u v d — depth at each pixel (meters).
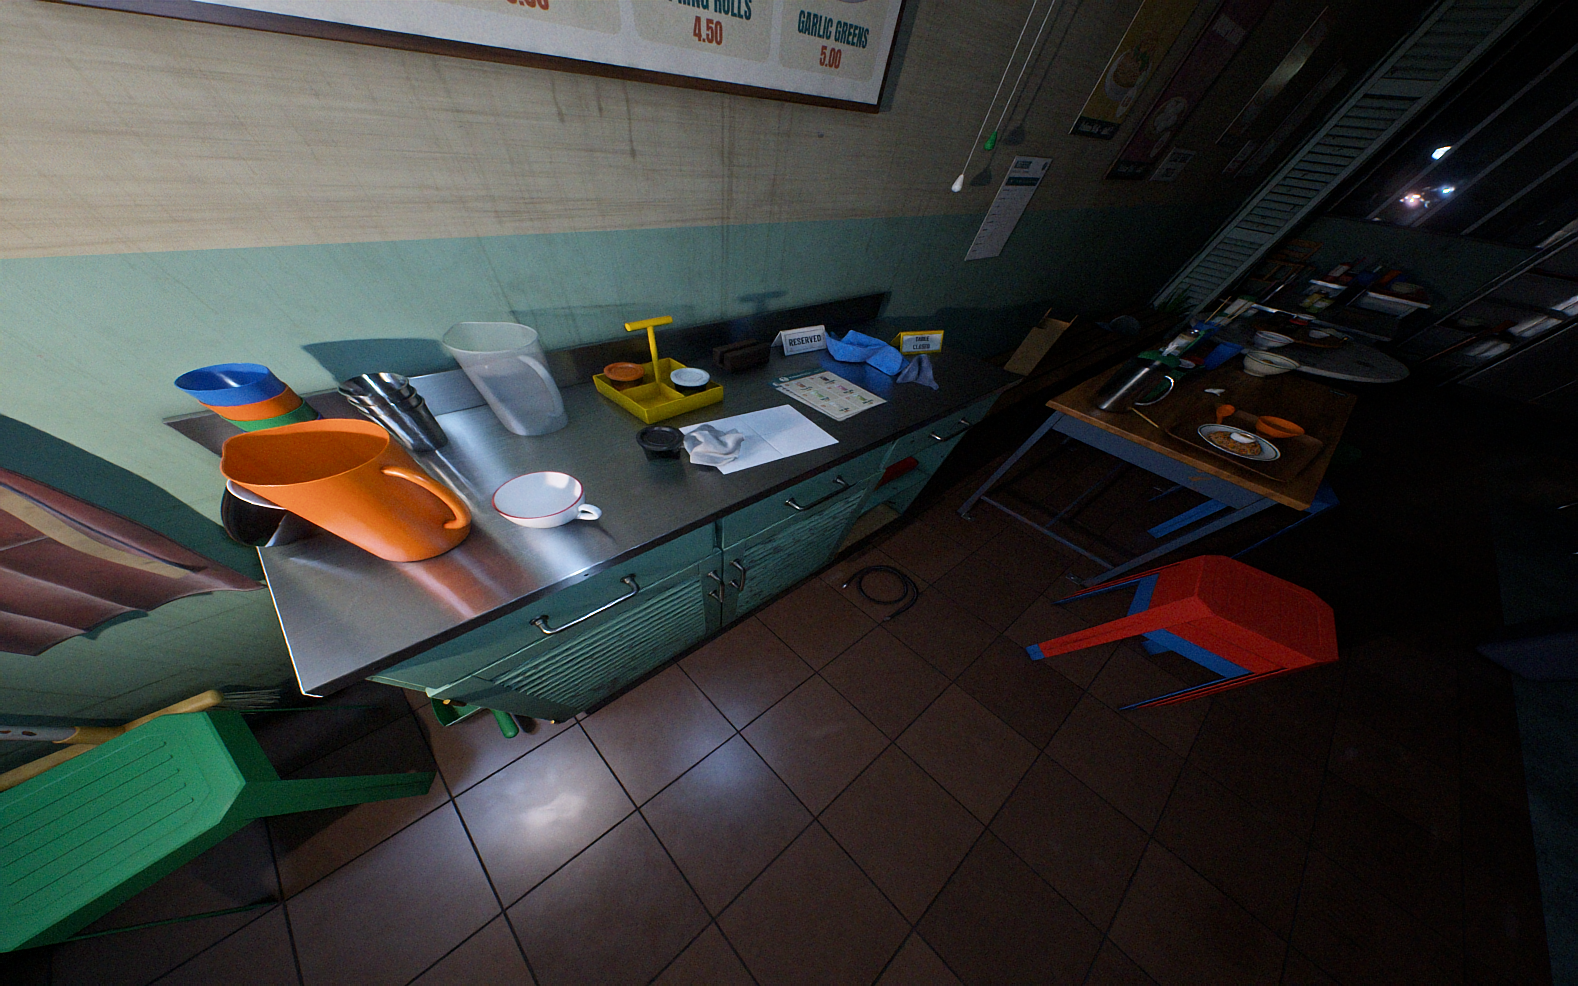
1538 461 2.807
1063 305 2.225
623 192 0.637
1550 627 1.481
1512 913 1.014
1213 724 1.281
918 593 1.528
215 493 0.623
